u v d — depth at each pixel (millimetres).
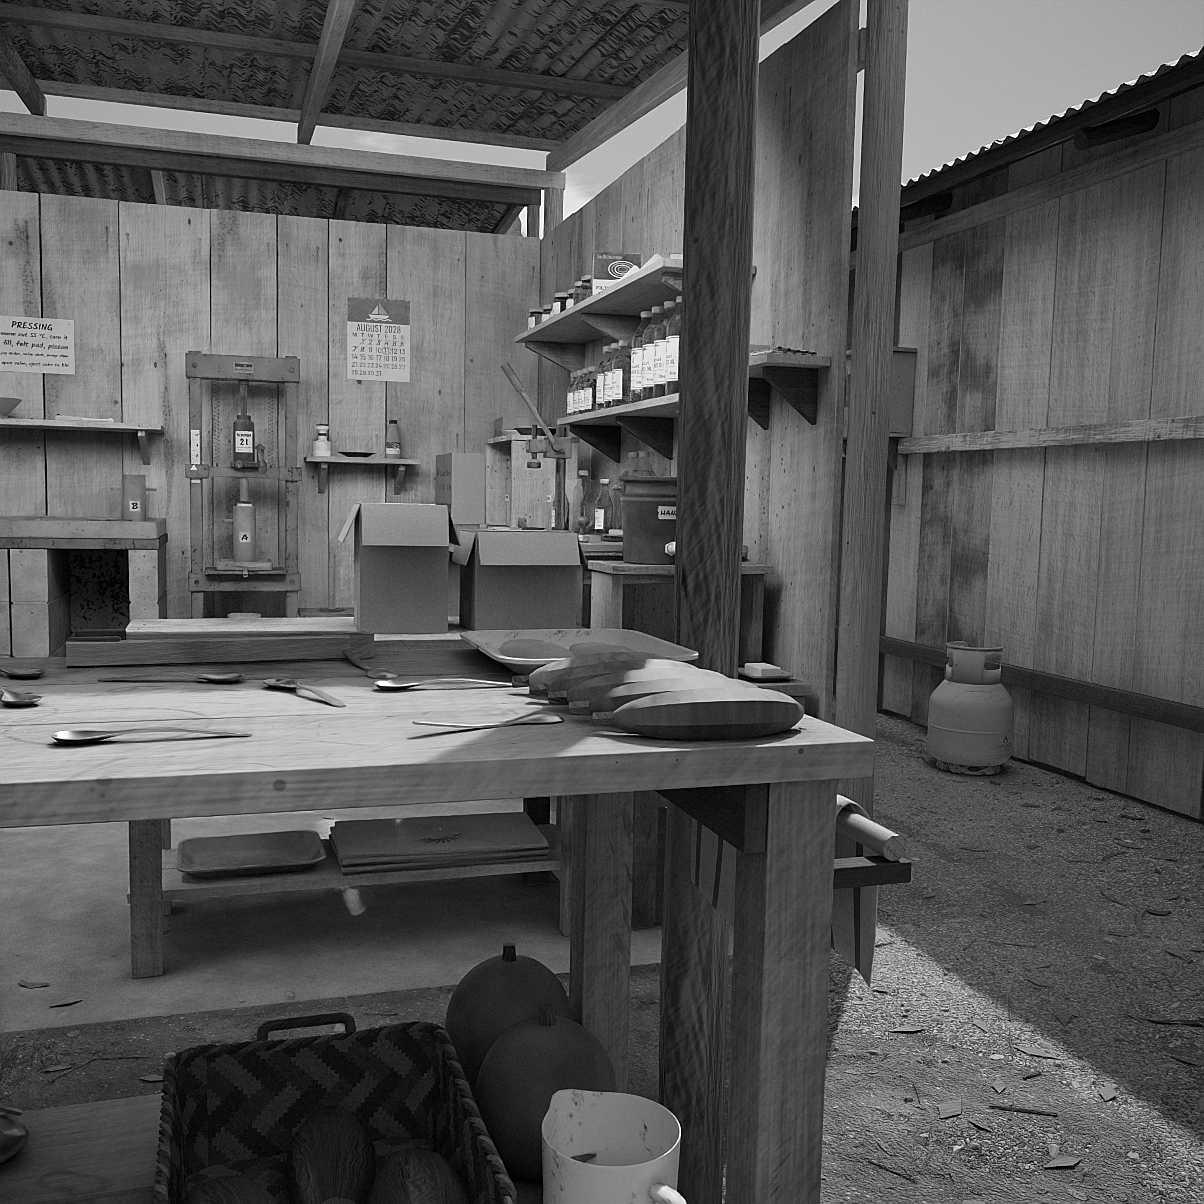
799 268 2951
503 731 954
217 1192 1029
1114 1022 2362
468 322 5316
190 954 2604
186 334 4961
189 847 2770
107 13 3931
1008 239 4772
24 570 4271
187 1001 2366
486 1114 1209
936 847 3535
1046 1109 2016
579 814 1469
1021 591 4712
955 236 5123
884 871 1009
